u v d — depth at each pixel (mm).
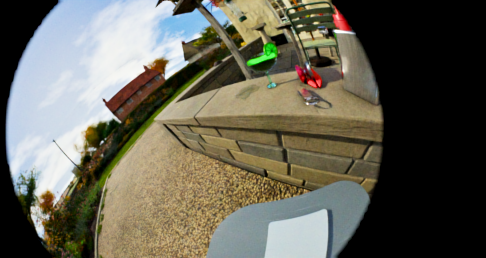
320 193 130
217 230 242
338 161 139
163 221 691
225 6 2317
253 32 2701
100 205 1684
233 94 427
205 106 519
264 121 257
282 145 311
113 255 516
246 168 646
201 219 564
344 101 83
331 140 143
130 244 605
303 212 136
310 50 1097
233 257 153
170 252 447
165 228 629
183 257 391
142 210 916
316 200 129
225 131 491
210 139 679
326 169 192
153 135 2701
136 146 3158
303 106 168
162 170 1261
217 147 706
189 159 1104
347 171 114
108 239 757
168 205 800
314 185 275
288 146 284
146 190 1148
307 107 159
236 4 2047
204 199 670
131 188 1412
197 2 574
